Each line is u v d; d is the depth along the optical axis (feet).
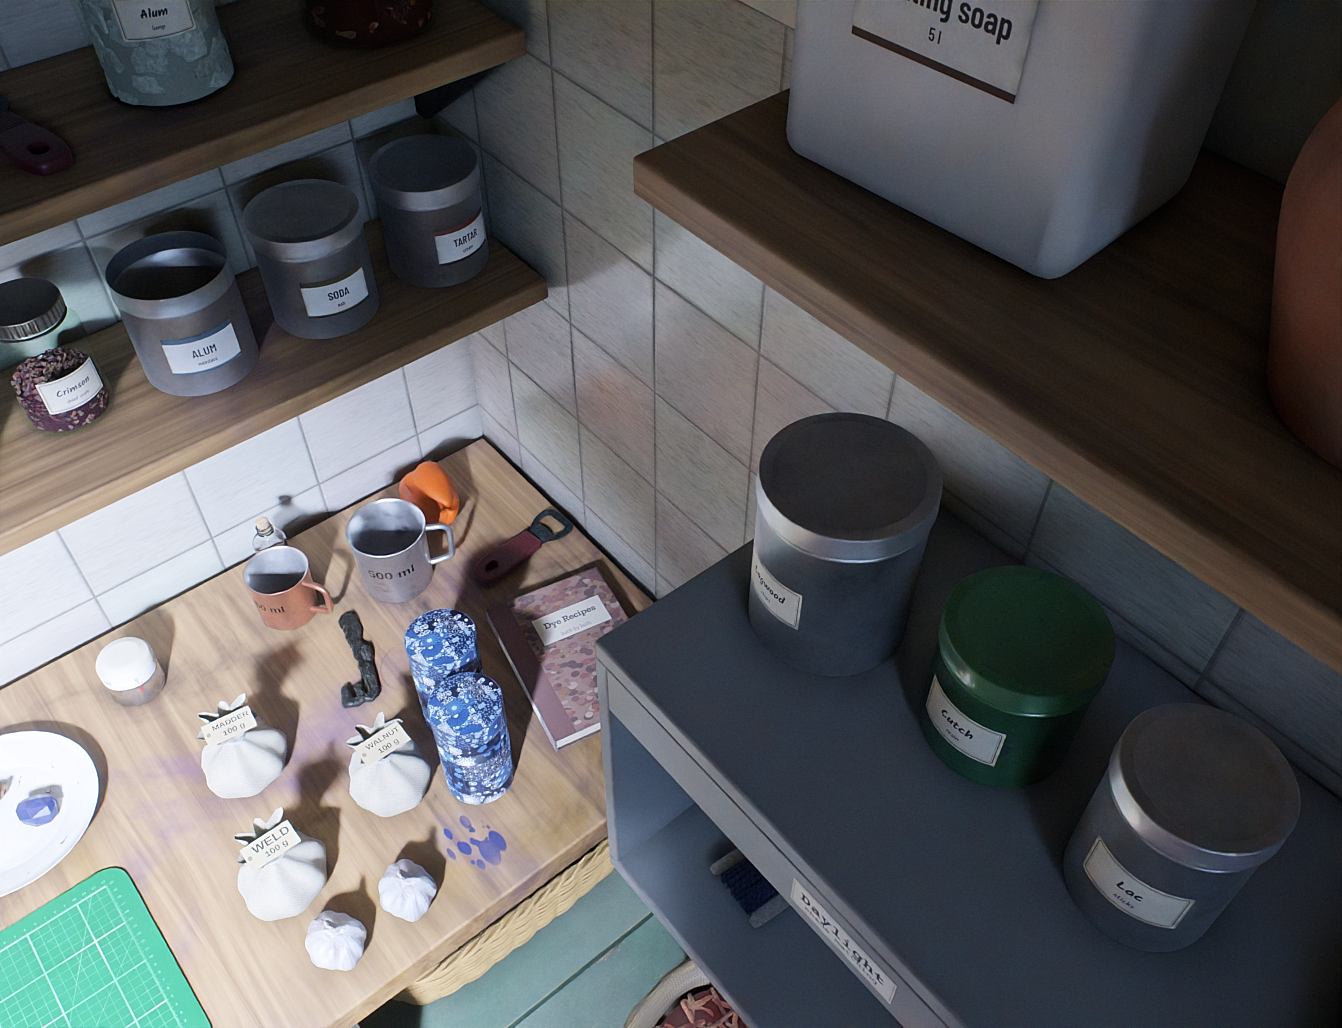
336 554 5.053
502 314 4.210
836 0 1.806
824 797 2.548
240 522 4.991
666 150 2.079
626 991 6.265
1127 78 1.553
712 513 4.190
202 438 3.701
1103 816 2.210
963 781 2.575
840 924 2.463
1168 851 2.061
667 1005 4.900
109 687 4.447
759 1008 3.323
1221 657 2.634
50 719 4.498
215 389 3.836
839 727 2.666
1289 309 1.475
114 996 3.788
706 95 3.105
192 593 4.909
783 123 2.139
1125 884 2.207
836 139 1.950
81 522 4.482
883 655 2.760
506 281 4.255
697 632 2.845
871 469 2.536
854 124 1.906
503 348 4.958
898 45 1.756
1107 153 1.636
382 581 4.762
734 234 1.939
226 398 3.827
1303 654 2.454
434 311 4.137
